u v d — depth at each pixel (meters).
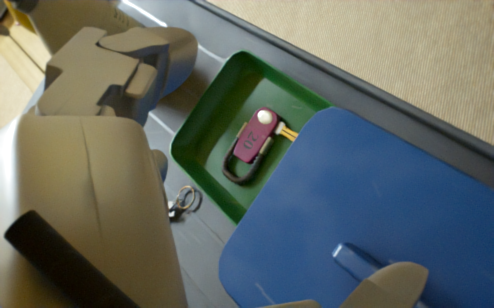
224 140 0.551
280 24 1.777
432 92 1.368
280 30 1.768
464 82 1.325
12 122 0.114
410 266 0.165
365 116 0.463
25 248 0.082
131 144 0.118
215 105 0.570
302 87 0.484
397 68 1.453
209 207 0.539
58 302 0.087
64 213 0.096
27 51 1.860
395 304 0.143
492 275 0.258
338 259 0.283
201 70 0.615
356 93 0.476
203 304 0.504
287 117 0.510
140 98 0.147
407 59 1.443
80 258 0.083
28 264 0.088
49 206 0.096
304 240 0.327
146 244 0.099
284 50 0.536
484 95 1.284
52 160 0.105
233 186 0.523
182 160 0.564
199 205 0.548
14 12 0.664
